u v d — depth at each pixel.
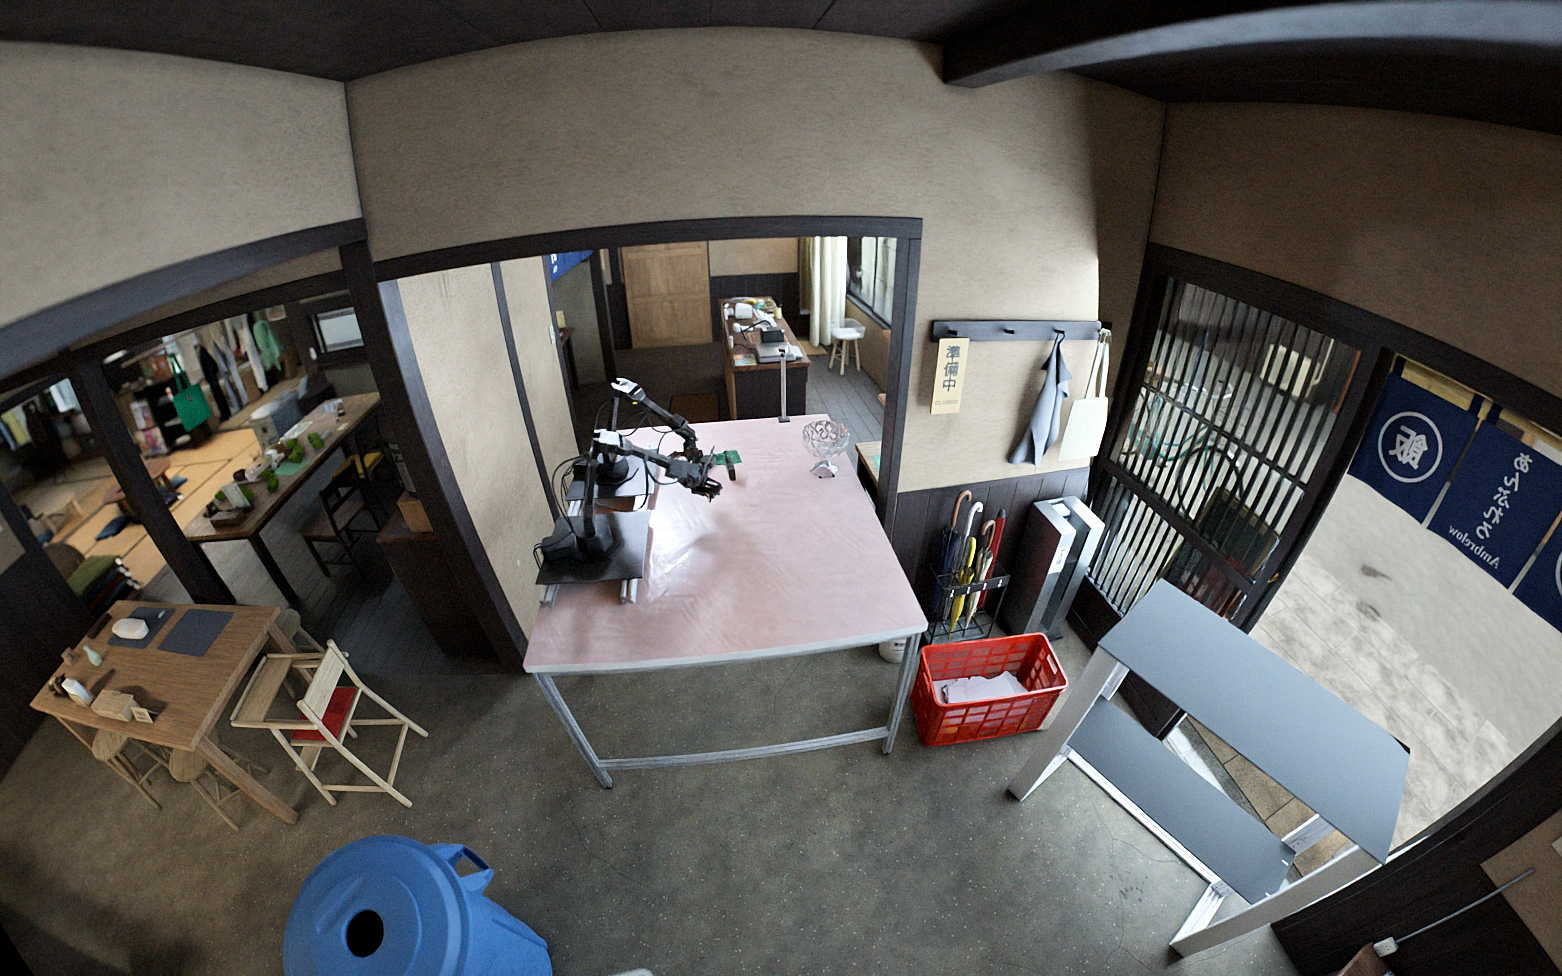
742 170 1.392
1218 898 1.165
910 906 1.374
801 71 1.275
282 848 1.138
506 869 1.375
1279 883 0.870
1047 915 1.282
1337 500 3.463
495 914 0.946
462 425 1.880
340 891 0.709
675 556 1.757
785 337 4.101
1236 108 1.197
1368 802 0.670
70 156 0.257
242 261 0.708
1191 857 1.339
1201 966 0.974
